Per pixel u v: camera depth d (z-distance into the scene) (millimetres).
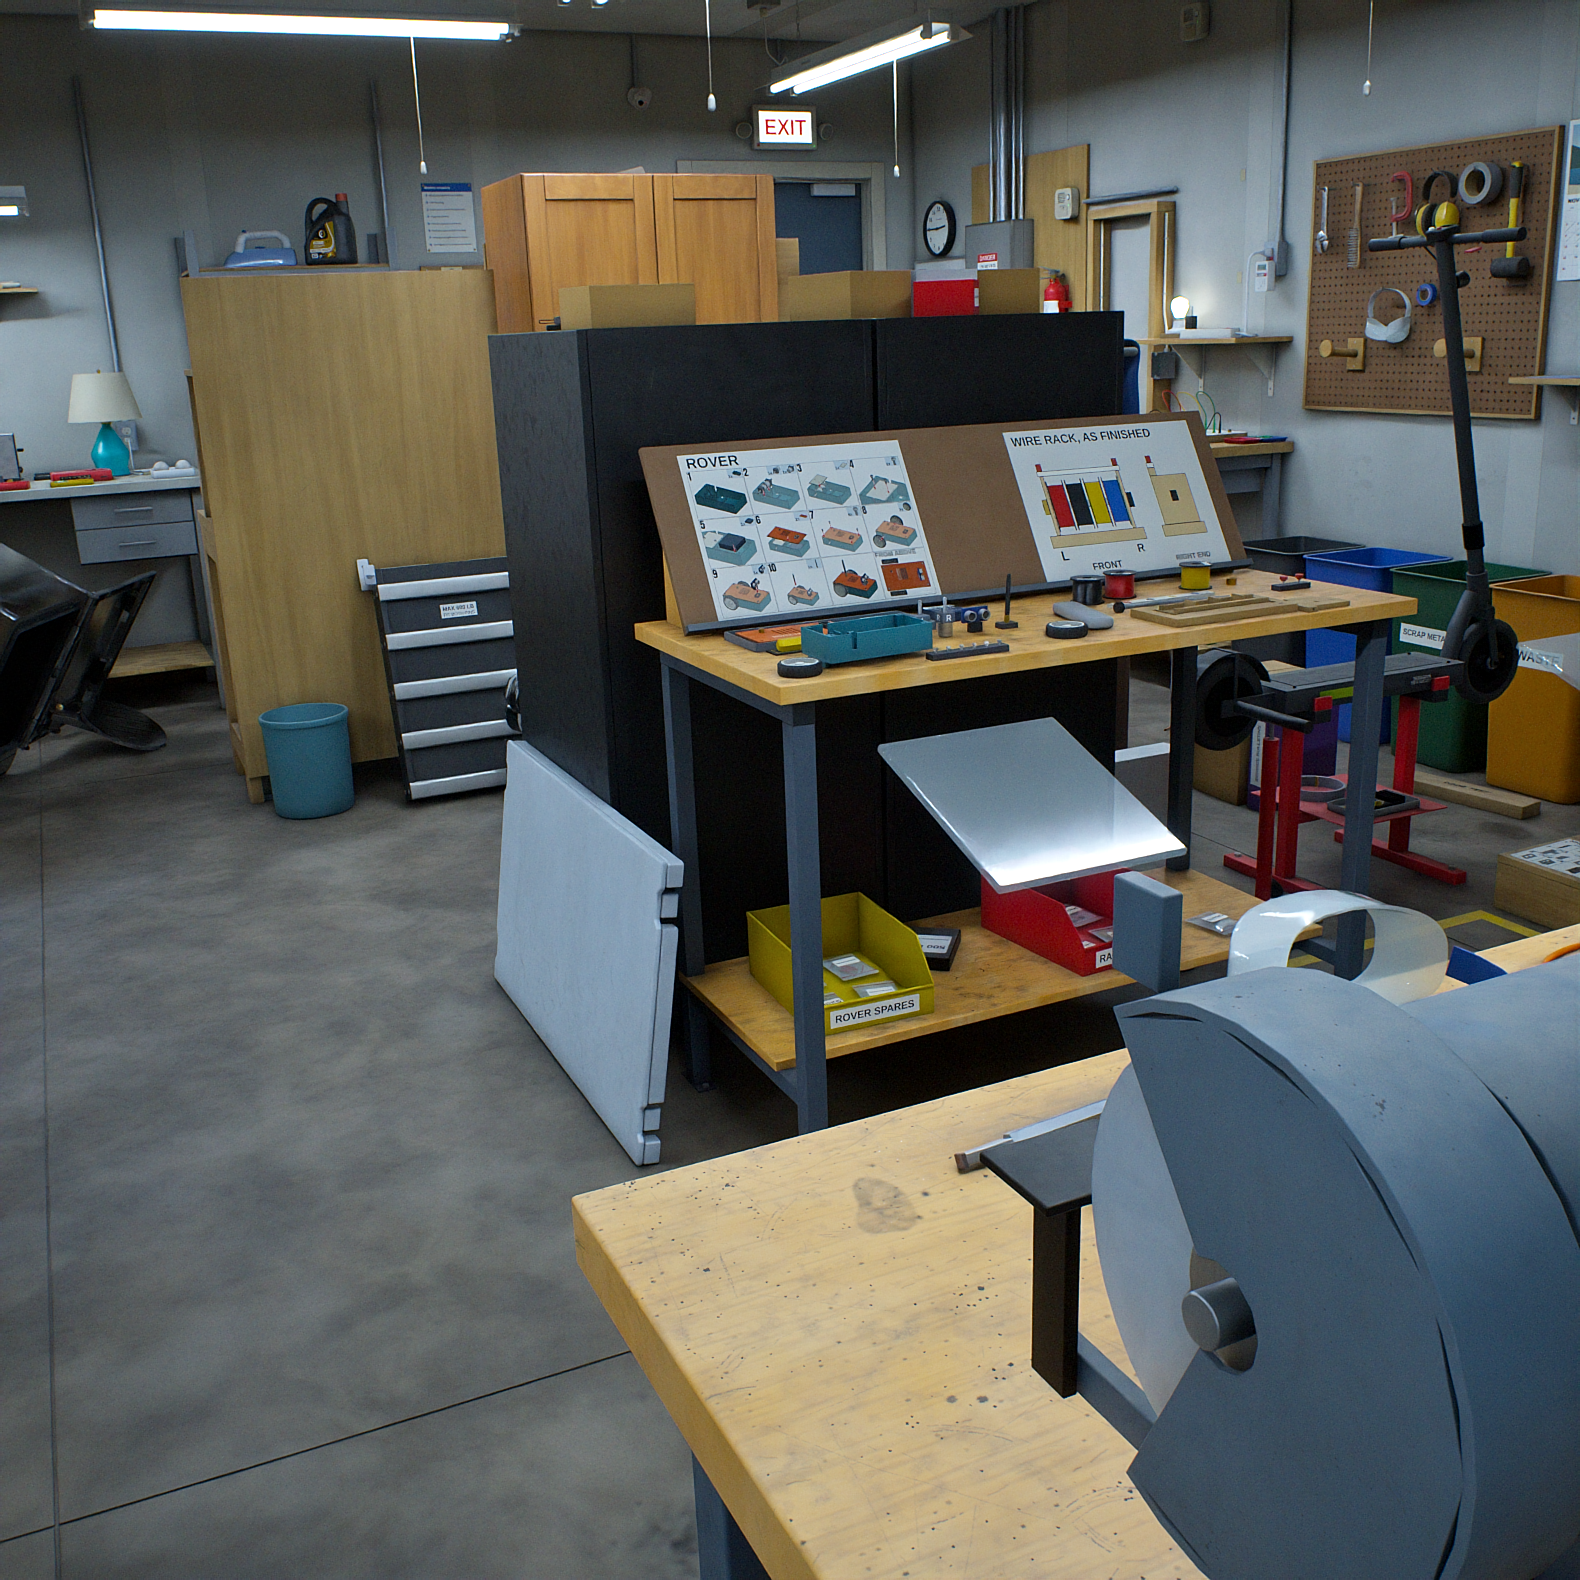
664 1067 2566
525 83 6601
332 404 4570
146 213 6111
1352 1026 389
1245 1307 411
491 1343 2155
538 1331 2178
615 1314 735
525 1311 2224
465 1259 2356
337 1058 3043
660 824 2860
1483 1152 361
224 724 5825
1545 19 4298
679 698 2669
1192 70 5615
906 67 7312
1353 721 2721
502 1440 1961
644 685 2779
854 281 2959
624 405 2637
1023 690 3131
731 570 2567
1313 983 413
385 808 4682
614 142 6822
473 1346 2149
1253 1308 401
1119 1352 645
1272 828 3392
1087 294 6244
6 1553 1793
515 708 4099
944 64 7067
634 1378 2071
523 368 2882
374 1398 2048
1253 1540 416
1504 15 4414
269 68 6169
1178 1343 456
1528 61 4370
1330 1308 373
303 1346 2161
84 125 5930
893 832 3082
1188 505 2954
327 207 6125
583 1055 2838
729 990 2747
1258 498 5665
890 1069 2912
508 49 6537
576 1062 2876
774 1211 760
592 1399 2032
